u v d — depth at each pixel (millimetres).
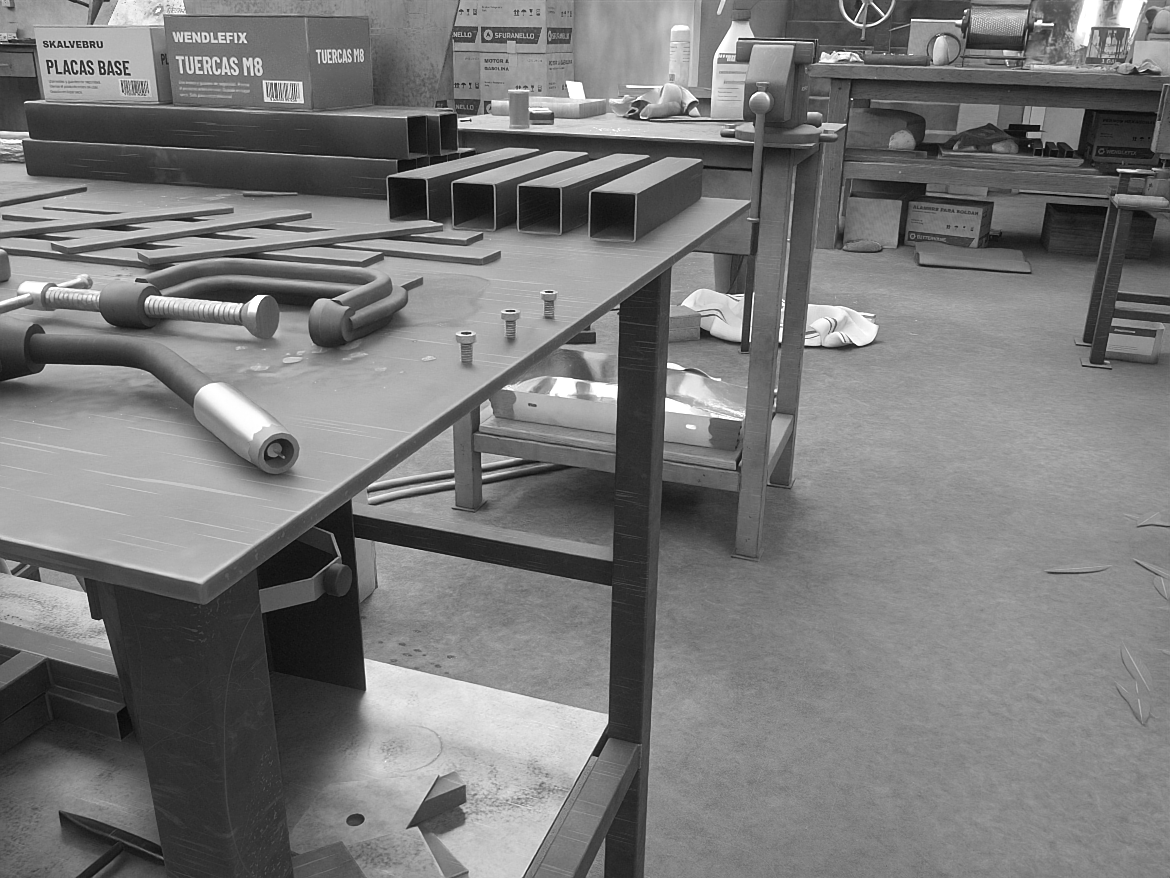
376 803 990
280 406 440
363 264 694
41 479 366
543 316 584
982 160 4805
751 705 1612
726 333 3462
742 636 1797
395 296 557
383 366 494
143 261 679
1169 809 1402
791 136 1729
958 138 4864
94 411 431
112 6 5741
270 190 1003
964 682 1677
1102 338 3286
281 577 1200
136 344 449
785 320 2250
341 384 468
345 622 1195
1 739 1097
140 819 1017
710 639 1786
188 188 1021
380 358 506
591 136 1829
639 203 785
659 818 1376
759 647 1765
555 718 1181
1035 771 1474
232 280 592
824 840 1342
